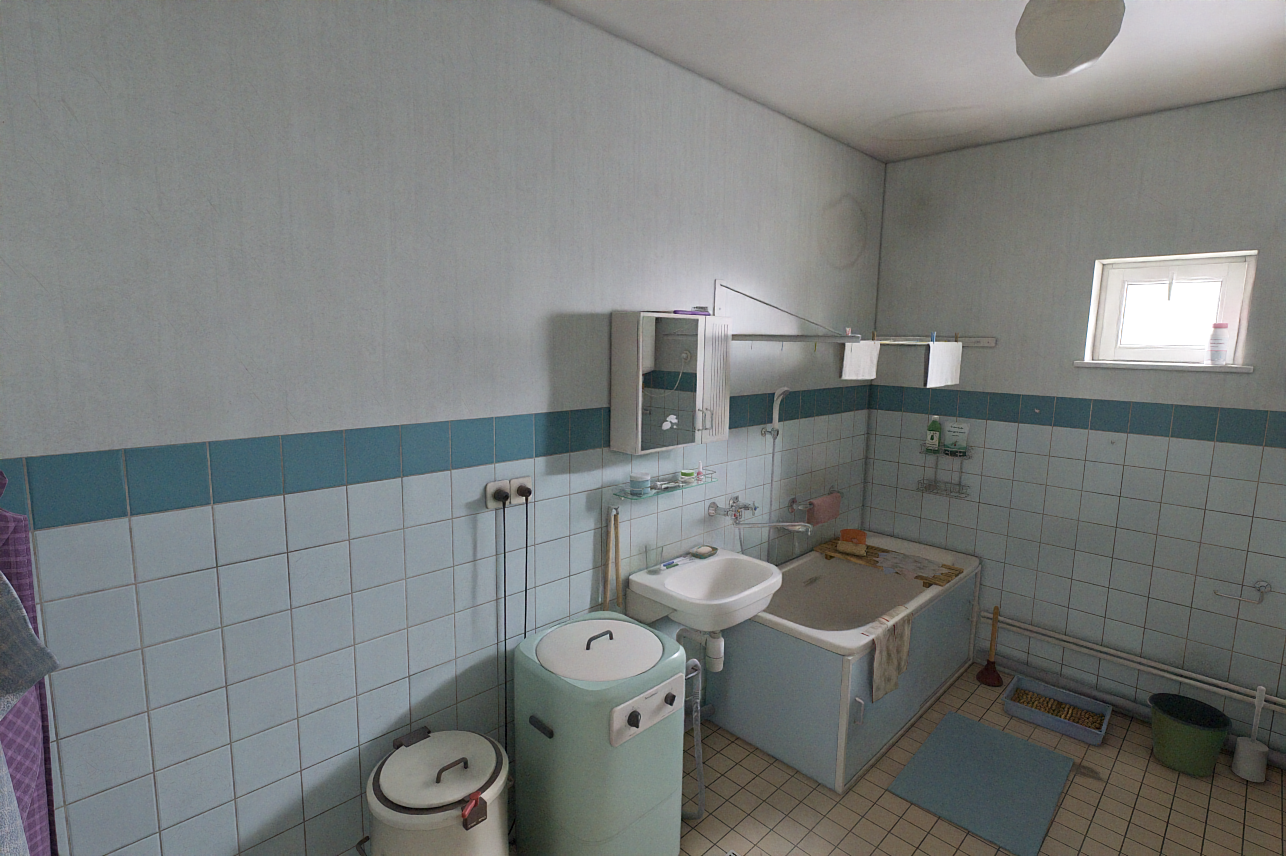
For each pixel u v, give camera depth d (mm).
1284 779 2571
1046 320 3099
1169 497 2819
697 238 2533
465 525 1927
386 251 1670
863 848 2185
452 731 1814
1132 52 2194
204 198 1381
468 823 1530
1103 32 1298
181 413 1393
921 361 3544
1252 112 2534
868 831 2261
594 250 2166
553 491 2154
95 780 1356
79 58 1218
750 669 2704
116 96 1262
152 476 1369
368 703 1770
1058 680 3146
